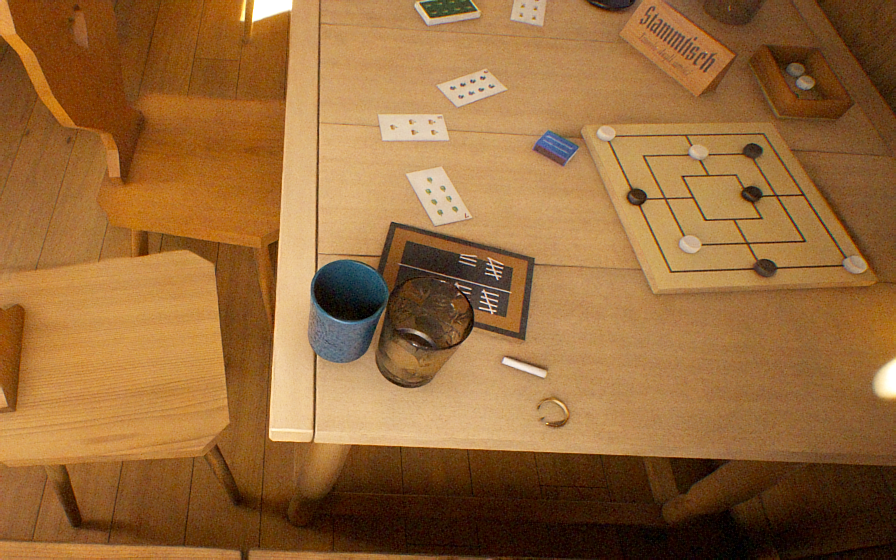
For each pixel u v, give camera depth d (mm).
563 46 934
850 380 658
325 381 624
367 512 1204
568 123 845
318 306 544
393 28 937
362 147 799
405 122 826
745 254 725
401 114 834
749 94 899
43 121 1862
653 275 702
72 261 1604
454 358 645
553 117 850
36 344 962
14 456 870
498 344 657
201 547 825
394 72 881
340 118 825
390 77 875
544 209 760
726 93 897
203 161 1183
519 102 862
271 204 1136
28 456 871
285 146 795
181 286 1033
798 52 913
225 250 1650
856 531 1029
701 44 865
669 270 706
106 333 979
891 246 760
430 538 1292
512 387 632
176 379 945
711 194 772
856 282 715
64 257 1610
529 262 706
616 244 738
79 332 977
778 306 703
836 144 853
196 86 1981
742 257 722
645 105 874
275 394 613
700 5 1012
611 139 811
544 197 771
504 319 664
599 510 1231
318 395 615
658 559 1295
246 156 1196
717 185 781
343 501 1212
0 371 880
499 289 684
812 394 647
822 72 896
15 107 1887
